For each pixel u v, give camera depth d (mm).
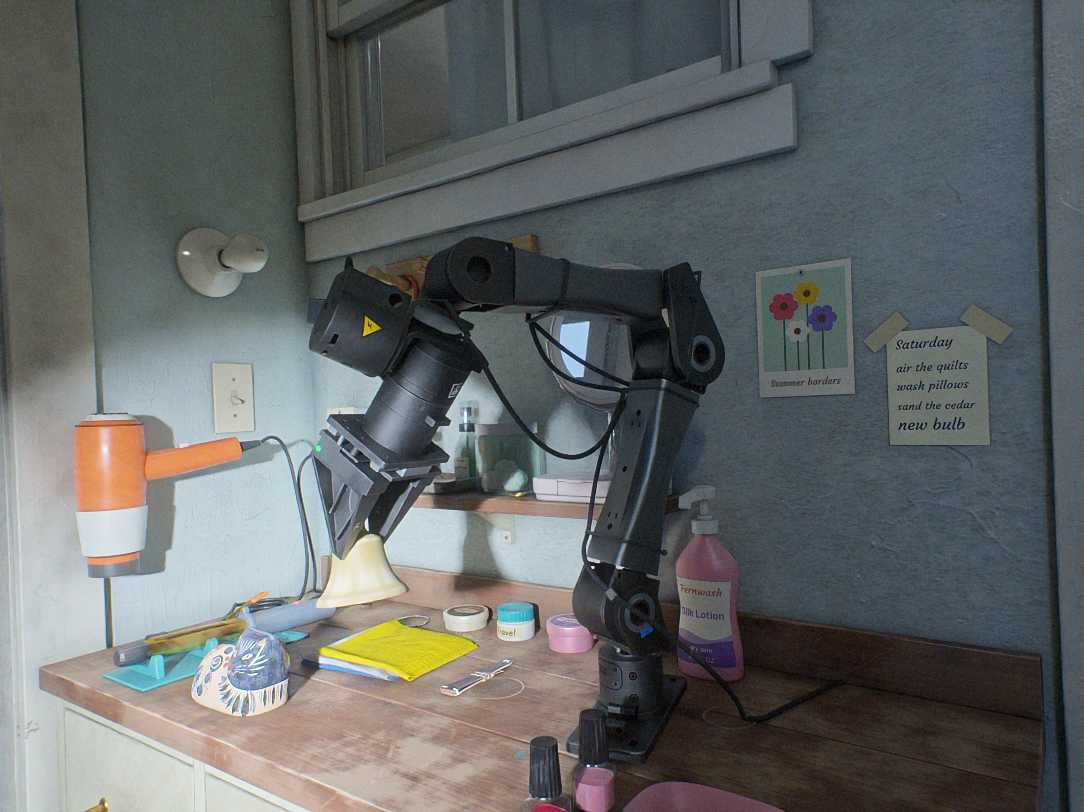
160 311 1130
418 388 608
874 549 794
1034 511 710
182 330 1157
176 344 1149
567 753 666
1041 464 706
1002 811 554
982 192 727
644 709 708
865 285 792
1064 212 674
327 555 1330
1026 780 596
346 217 1259
